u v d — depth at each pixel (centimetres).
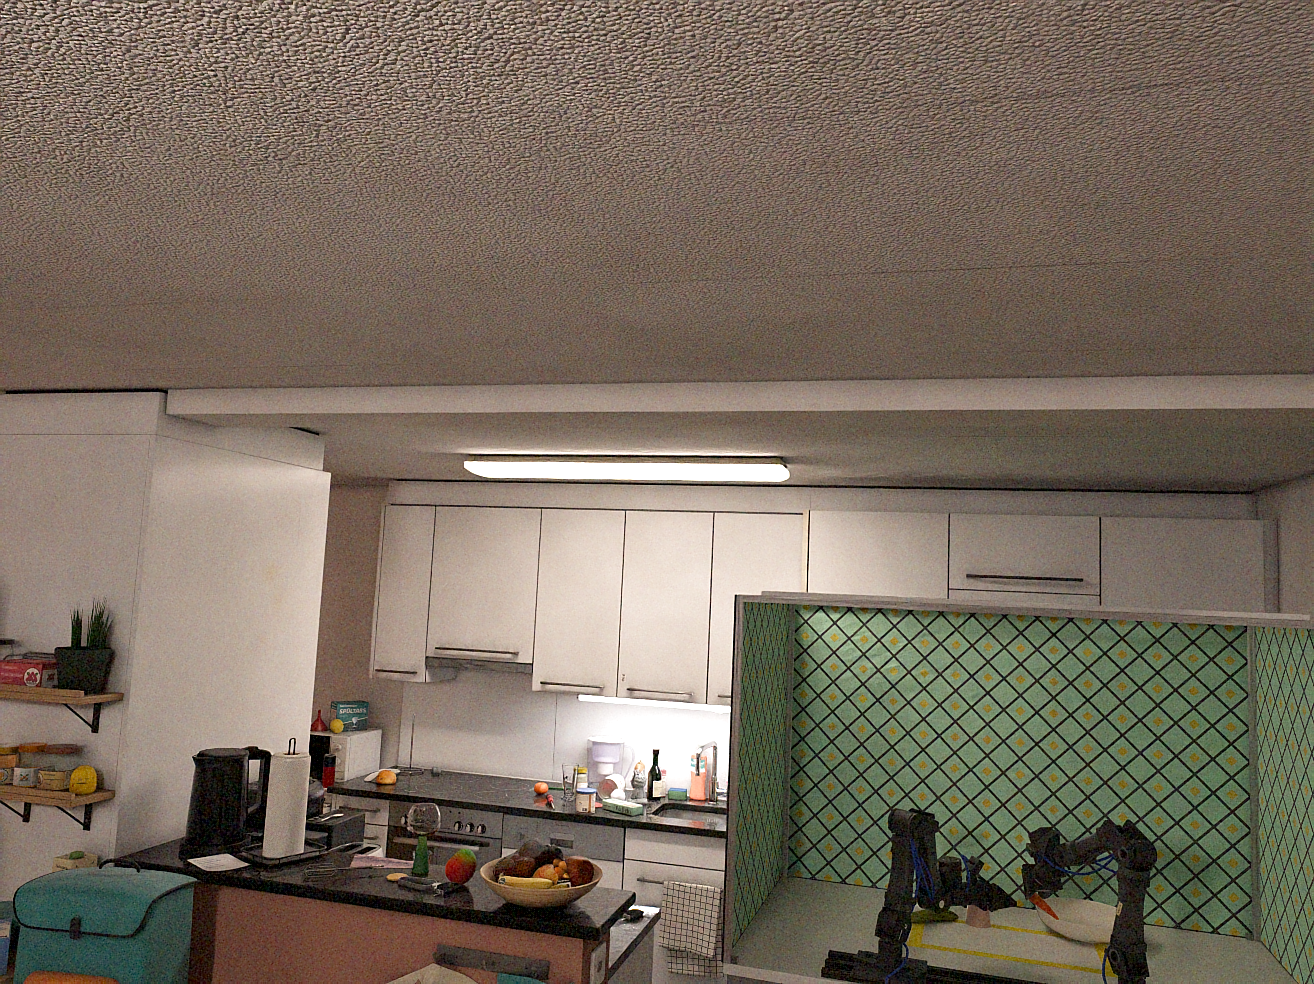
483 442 342.3
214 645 286.9
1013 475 365.3
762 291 157.5
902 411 215.6
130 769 257.1
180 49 92.1
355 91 98.5
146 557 261.3
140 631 259.7
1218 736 319.1
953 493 410.8
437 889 235.1
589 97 97.6
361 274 158.1
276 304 178.1
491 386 241.5
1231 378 197.5
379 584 475.9
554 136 106.4
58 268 162.4
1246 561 356.3
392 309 177.9
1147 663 327.8
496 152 111.0
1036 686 337.5
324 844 285.5
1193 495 386.4
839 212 123.8
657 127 103.2
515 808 417.8
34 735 263.3
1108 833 253.4
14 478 275.1
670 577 437.3
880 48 86.6
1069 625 336.5
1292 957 278.3
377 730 497.0
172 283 167.9
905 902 265.4
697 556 435.0
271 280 163.6
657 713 466.2
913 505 414.6
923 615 351.5
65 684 248.5
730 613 428.2
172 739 271.4
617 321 179.1
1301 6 77.9
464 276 156.7
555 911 226.7
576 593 448.2
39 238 147.7
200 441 280.6
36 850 259.0
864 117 99.1
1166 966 282.6
